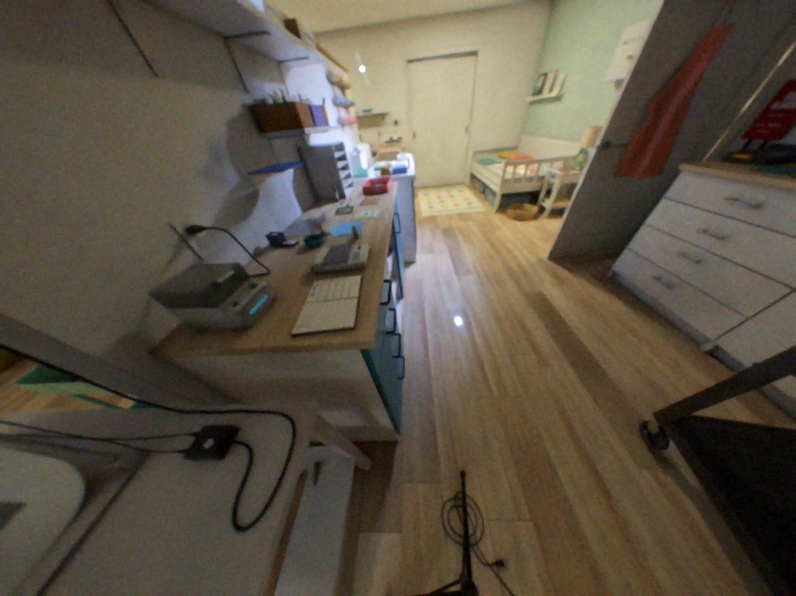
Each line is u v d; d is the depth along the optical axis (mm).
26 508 380
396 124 3952
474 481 904
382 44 3301
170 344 483
